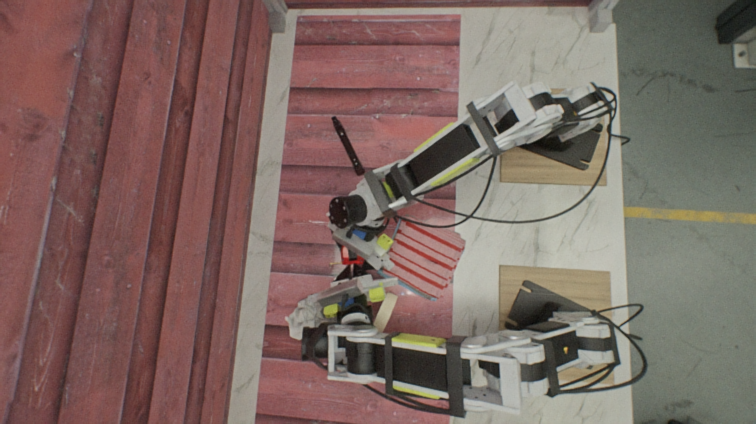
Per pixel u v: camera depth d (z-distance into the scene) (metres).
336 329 0.521
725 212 1.478
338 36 0.872
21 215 0.332
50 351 0.366
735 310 1.419
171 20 0.522
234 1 0.699
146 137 0.484
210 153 0.641
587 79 0.803
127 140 0.452
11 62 0.318
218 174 0.671
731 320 1.415
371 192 0.567
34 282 0.347
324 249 0.793
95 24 0.399
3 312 0.321
